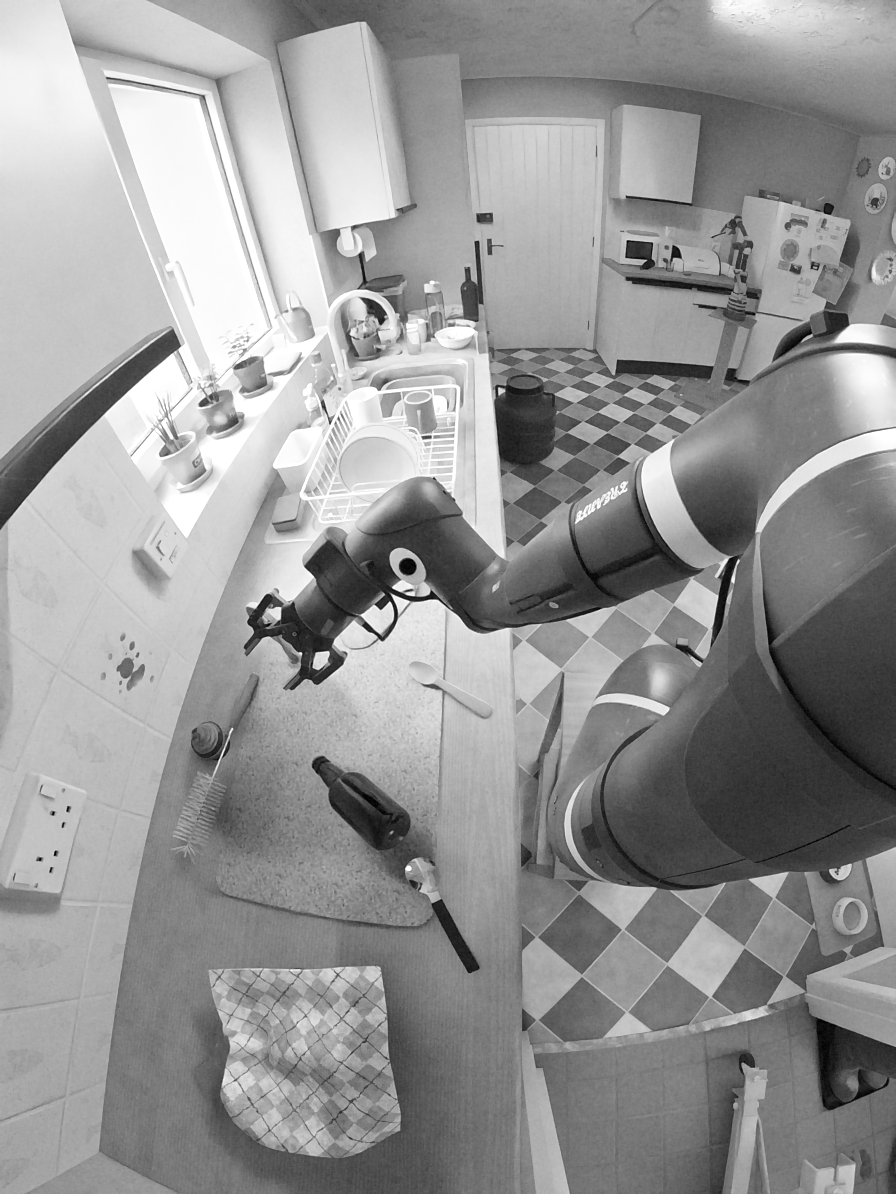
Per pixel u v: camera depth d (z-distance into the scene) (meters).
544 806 1.174
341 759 0.592
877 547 0.067
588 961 0.949
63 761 0.389
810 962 0.780
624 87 1.752
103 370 0.219
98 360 0.220
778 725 0.080
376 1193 0.196
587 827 0.234
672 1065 0.682
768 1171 0.377
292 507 0.931
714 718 0.106
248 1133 0.211
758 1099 0.541
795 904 0.918
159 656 0.619
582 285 3.110
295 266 1.257
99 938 0.352
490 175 2.408
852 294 2.304
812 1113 0.457
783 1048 0.626
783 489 0.108
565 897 1.094
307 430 1.041
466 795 0.551
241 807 0.545
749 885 1.003
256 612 0.506
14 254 0.132
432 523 0.445
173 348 0.273
